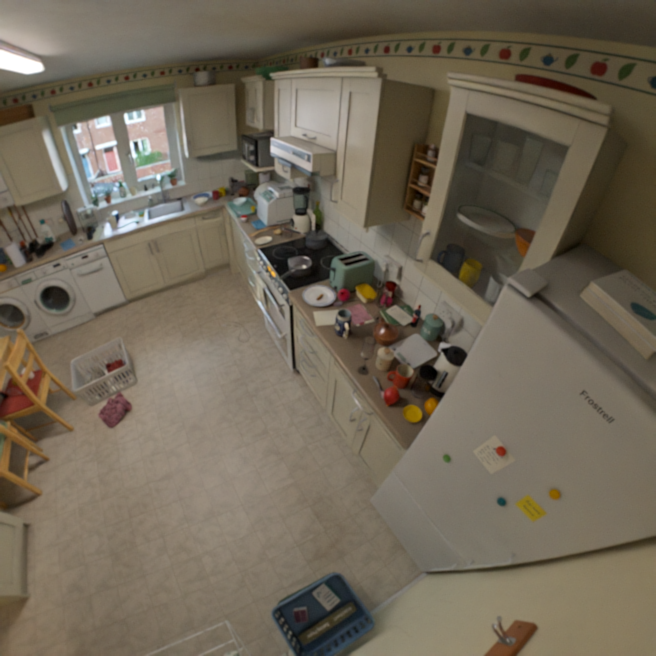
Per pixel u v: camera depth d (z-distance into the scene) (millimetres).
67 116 1798
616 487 384
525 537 624
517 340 546
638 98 494
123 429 1908
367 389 1365
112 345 2232
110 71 1775
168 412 2089
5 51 561
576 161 530
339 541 1547
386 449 1433
